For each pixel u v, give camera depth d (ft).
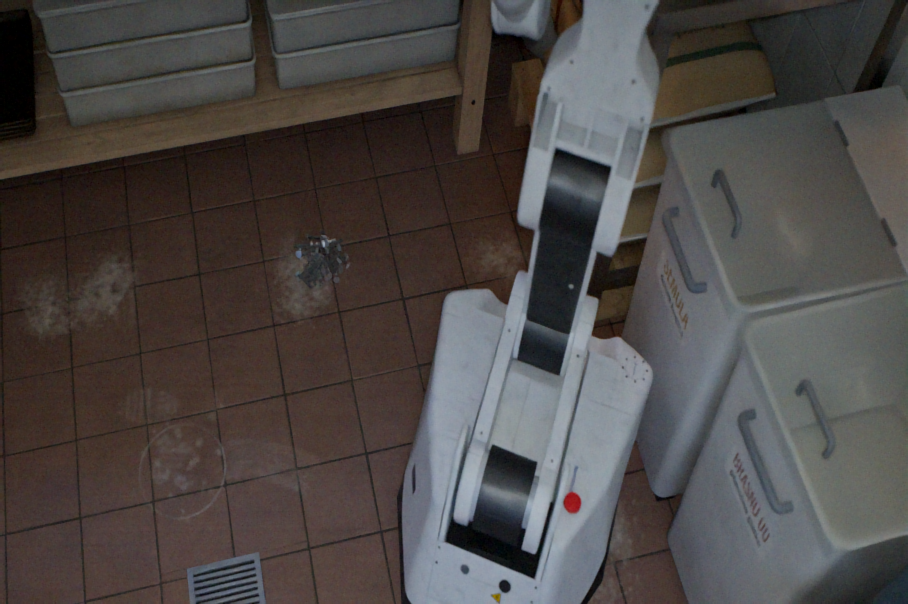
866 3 7.045
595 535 6.754
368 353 8.500
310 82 8.834
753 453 5.806
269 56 9.037
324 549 7.733
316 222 9.092
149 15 7.977
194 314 8.647
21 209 9.119
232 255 8.924
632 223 8.129
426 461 6.727
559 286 6.074
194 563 7.667
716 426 6.470
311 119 8.753
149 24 8.039
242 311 8.666
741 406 6.084
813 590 5.783
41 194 9.196
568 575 6.641
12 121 8.388
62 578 7.605
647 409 7.653
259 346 8.516
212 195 9.211
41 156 8.473
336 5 8.279
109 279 8.794
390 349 8.519
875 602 4.944
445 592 6.891
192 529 7.788
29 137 8.562
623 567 7.697
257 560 7.683
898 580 4.729
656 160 7.689
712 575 6.918
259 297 8.731
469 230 9.073
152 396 8.293
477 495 6.261
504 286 8.812
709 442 6.613
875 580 5.956
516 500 6.167
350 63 8.775
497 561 6.752
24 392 8.295
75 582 7.592
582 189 5.202
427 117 9.657
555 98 5.314
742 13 6.026
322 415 8.240
